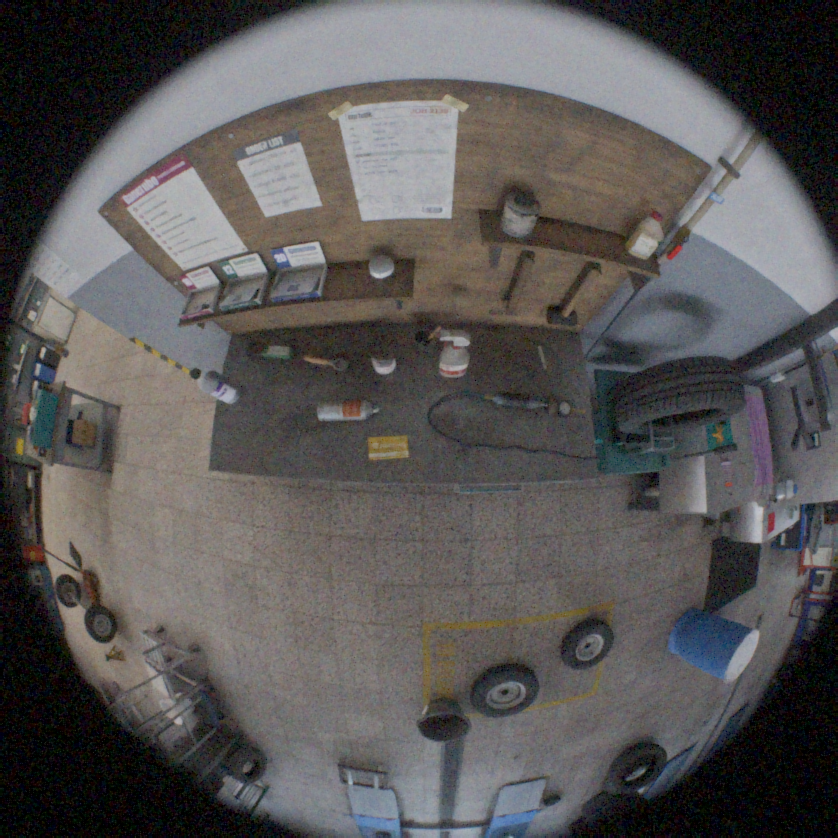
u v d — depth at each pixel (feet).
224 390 2.967
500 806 3.222
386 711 4.645
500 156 1.324
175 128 0.670
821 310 1.331
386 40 0.559
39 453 2.856
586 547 5.592
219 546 5.489
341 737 4.334
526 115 0.991
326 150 1.234
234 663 4.737
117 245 1.362
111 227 1.124
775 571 4.917
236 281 2.318
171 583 5.141
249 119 0.843
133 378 6.470
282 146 1.121
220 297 2.316
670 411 2.436
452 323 3.499
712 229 1.419
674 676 4.479
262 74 0.593
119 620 4.503
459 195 1.681
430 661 5.028
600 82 0.658
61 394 3.534
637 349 3.963
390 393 3.306
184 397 6.307
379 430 3.213
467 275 2.599
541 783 3.601
